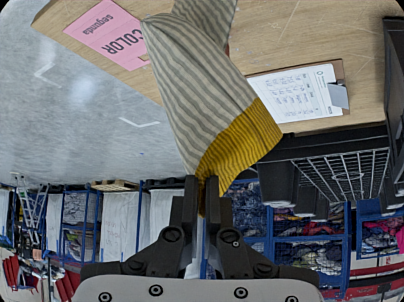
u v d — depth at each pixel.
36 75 1.903
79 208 5.978
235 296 0.100
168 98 0.183
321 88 0.514
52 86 2.079
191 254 0.144
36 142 3.460
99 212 6.113
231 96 0.173
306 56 0.432
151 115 2.599
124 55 0.450
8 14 1.174
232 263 0.122
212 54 0.176
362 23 0.334
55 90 2.144
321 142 0.834
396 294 3.503
